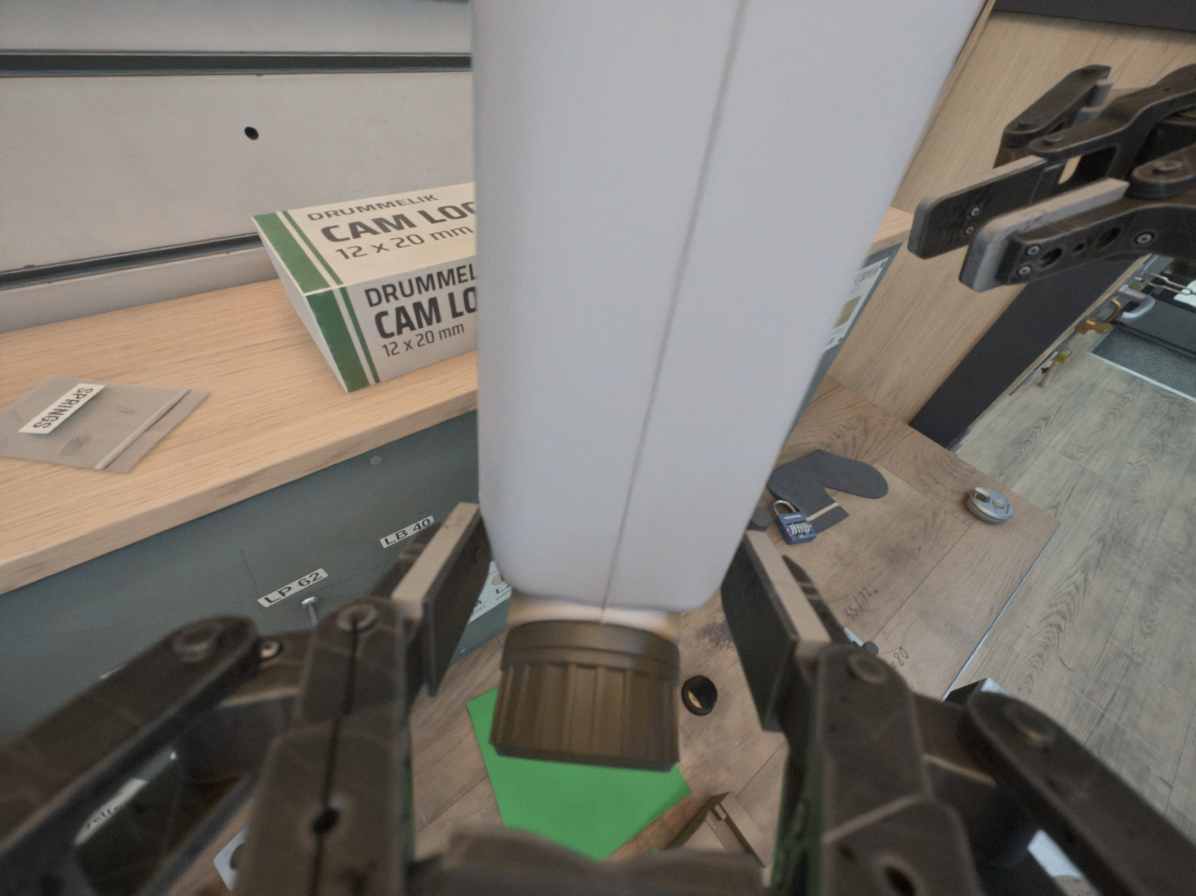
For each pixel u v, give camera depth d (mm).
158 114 261
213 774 61
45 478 208
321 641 62
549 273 54
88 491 205
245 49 265
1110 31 603
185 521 216
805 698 69
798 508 765
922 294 899
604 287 54
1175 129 139
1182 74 152
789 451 874
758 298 54
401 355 269
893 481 841
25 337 274
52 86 234
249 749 61
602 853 453
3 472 209
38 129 240
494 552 89
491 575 470
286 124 296
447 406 270
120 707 51
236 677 59
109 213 274
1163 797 1259
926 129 783
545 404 64
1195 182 120
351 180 337
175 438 230
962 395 901
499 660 573
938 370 930
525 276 55
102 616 234
